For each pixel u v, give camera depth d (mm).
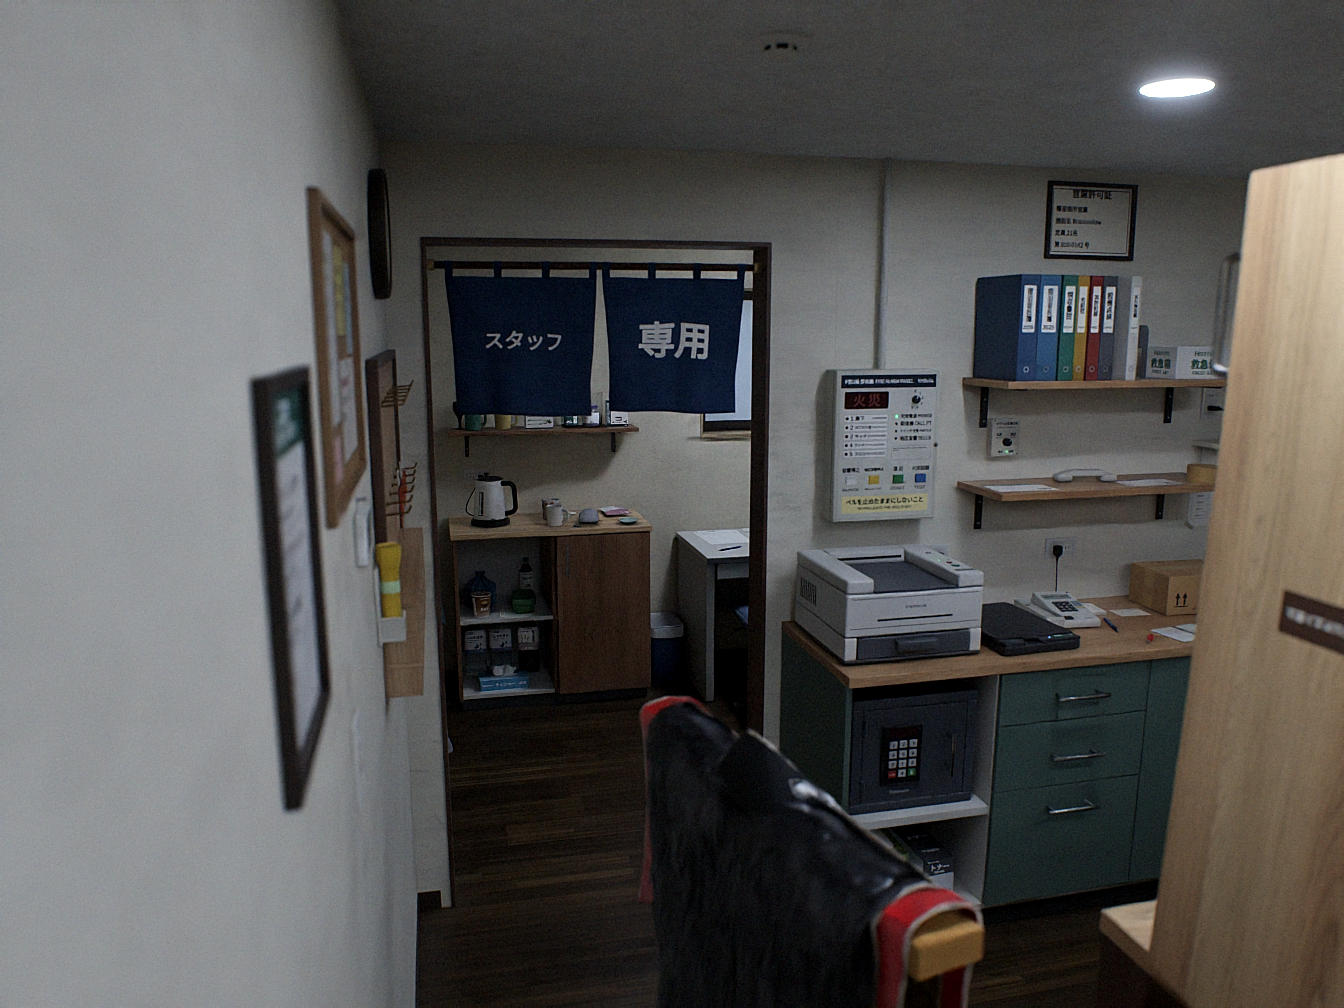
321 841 924
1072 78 1924
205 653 516
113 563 377
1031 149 2709
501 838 3401
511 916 2943
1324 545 1030
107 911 349
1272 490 1097
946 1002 1146
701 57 1795
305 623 868
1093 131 2446
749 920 1354
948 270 2993
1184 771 1231
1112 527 3288
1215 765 1181
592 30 1627
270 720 695
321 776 949
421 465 2743
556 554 4458
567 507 4898
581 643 4556
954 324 3029
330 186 1275
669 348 2905
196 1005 458
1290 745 1072
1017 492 2903
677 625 4946
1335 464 1016
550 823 3506
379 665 1829
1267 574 1104
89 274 362
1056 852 2831
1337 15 1492
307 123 1048
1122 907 1442
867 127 2428
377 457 1812
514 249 4623
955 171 2943
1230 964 1152
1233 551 1153
